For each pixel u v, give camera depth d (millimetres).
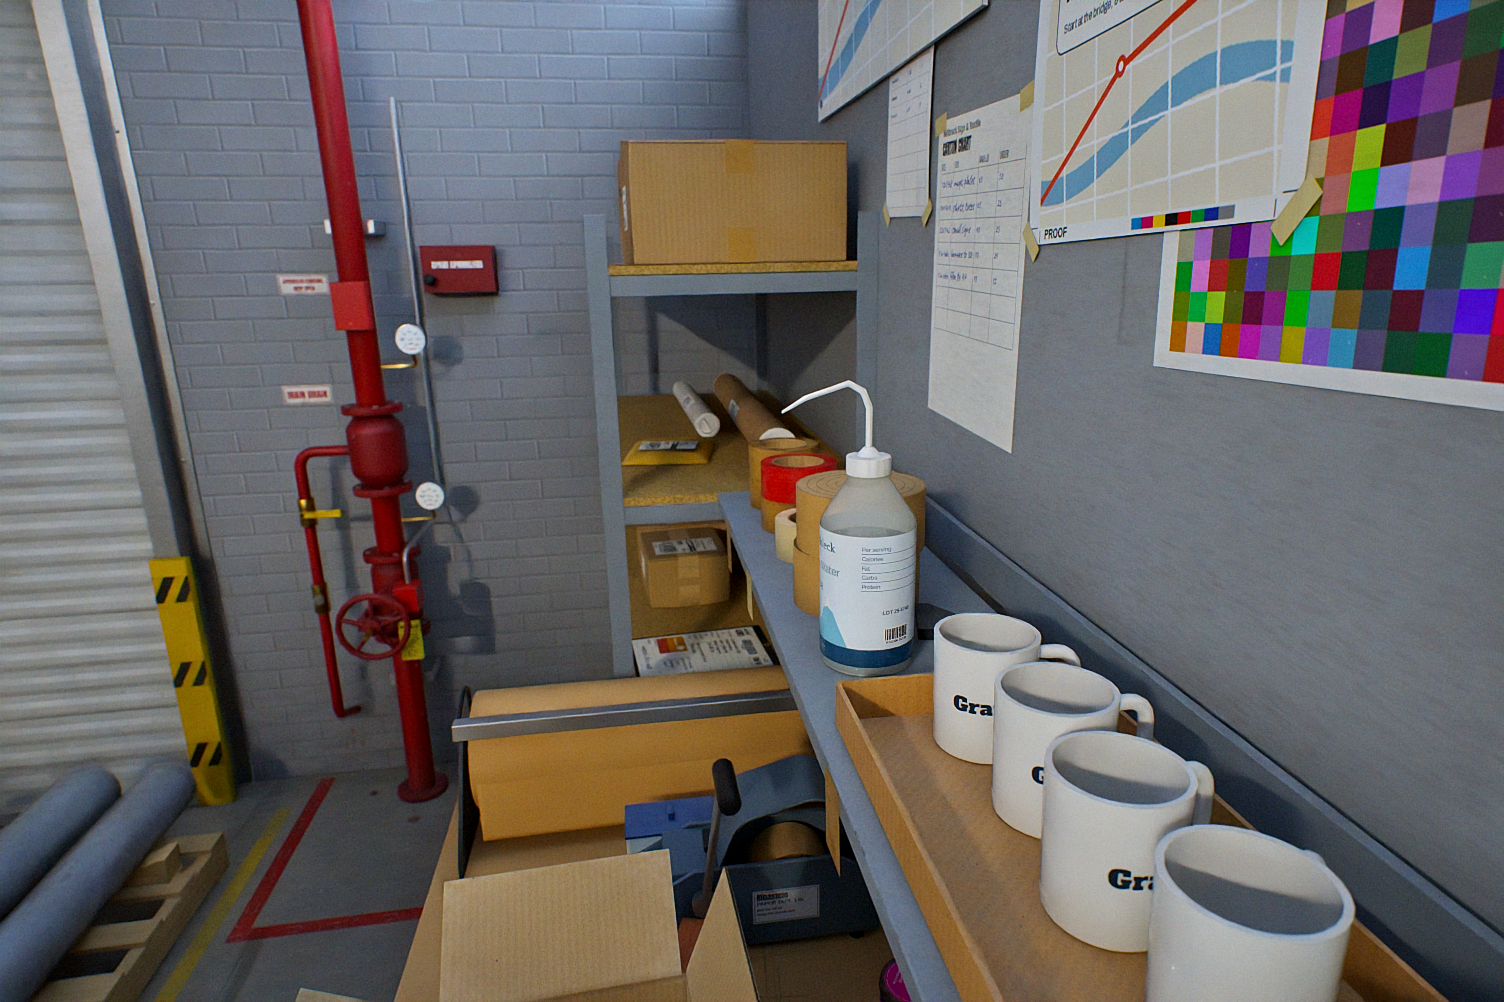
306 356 2933
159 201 2759
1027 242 968
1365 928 476
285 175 2790
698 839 1245
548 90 2836
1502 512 462
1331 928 395
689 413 2266
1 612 2936
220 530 3036
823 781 1221
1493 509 467
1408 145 503
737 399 2218
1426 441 503
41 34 2527
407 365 2820
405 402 3016
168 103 2697
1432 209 491
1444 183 483
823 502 954
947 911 496
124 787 3133
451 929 927
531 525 3189
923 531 994
